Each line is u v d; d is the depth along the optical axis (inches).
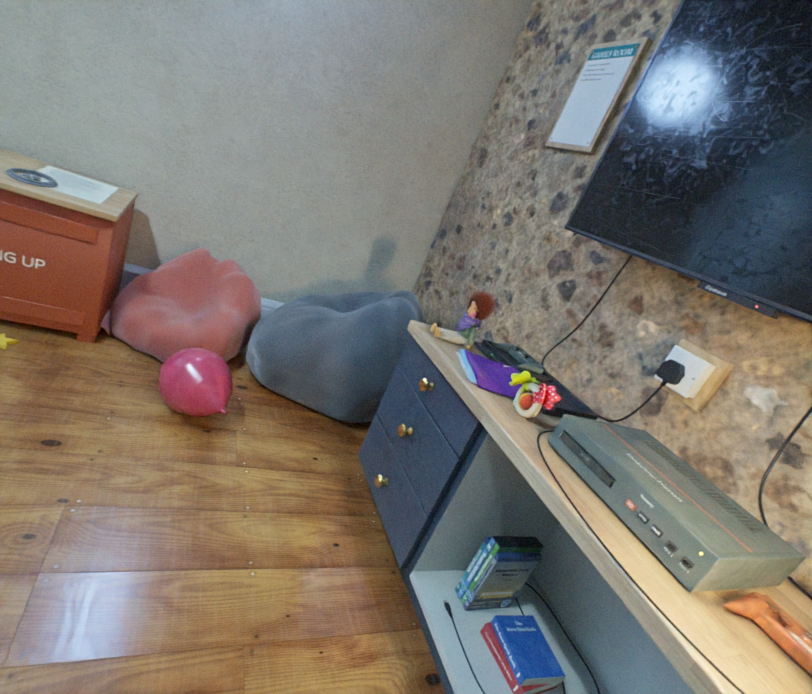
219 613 35.51
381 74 72.61
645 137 42.68
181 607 34.78
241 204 74.79
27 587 31.89
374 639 38.68
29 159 60.21
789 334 34.34
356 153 76.97
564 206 58.25
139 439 48.48
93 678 28.80
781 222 31.33
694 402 38.71
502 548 38.44
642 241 40.72
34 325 58.99
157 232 72.66
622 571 23.15
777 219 31.58
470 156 81.94
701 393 38.36
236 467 50.47
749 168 33.90
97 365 56.79
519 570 40.04
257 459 52.97
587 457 30.21
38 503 37.69
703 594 24.12
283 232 79.11
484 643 38.01
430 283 85.67
